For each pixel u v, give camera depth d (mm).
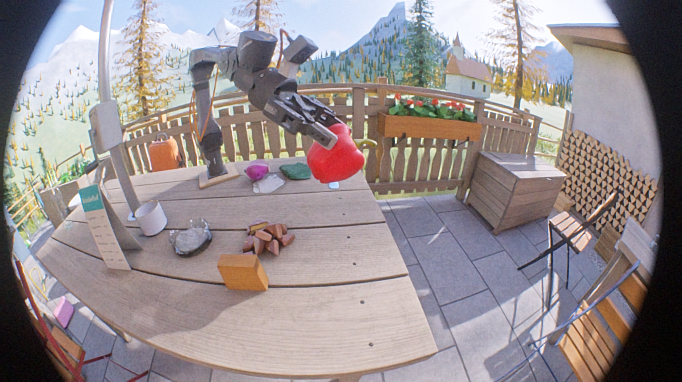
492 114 1475
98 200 211
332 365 187
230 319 235
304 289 294
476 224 1504
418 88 1288
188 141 1390
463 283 1022
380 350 202
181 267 308
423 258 1251
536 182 1125
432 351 188
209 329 213
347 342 216
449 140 1587
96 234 223
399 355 192
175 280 278
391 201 1884
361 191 557
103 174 1098
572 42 778
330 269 330
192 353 171
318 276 317
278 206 499
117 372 285
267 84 270
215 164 628
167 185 622
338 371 179
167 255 328
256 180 617
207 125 569
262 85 271
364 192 552
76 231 311
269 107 247
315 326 238
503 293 876
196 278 292
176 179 666
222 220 446
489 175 1423
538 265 964
